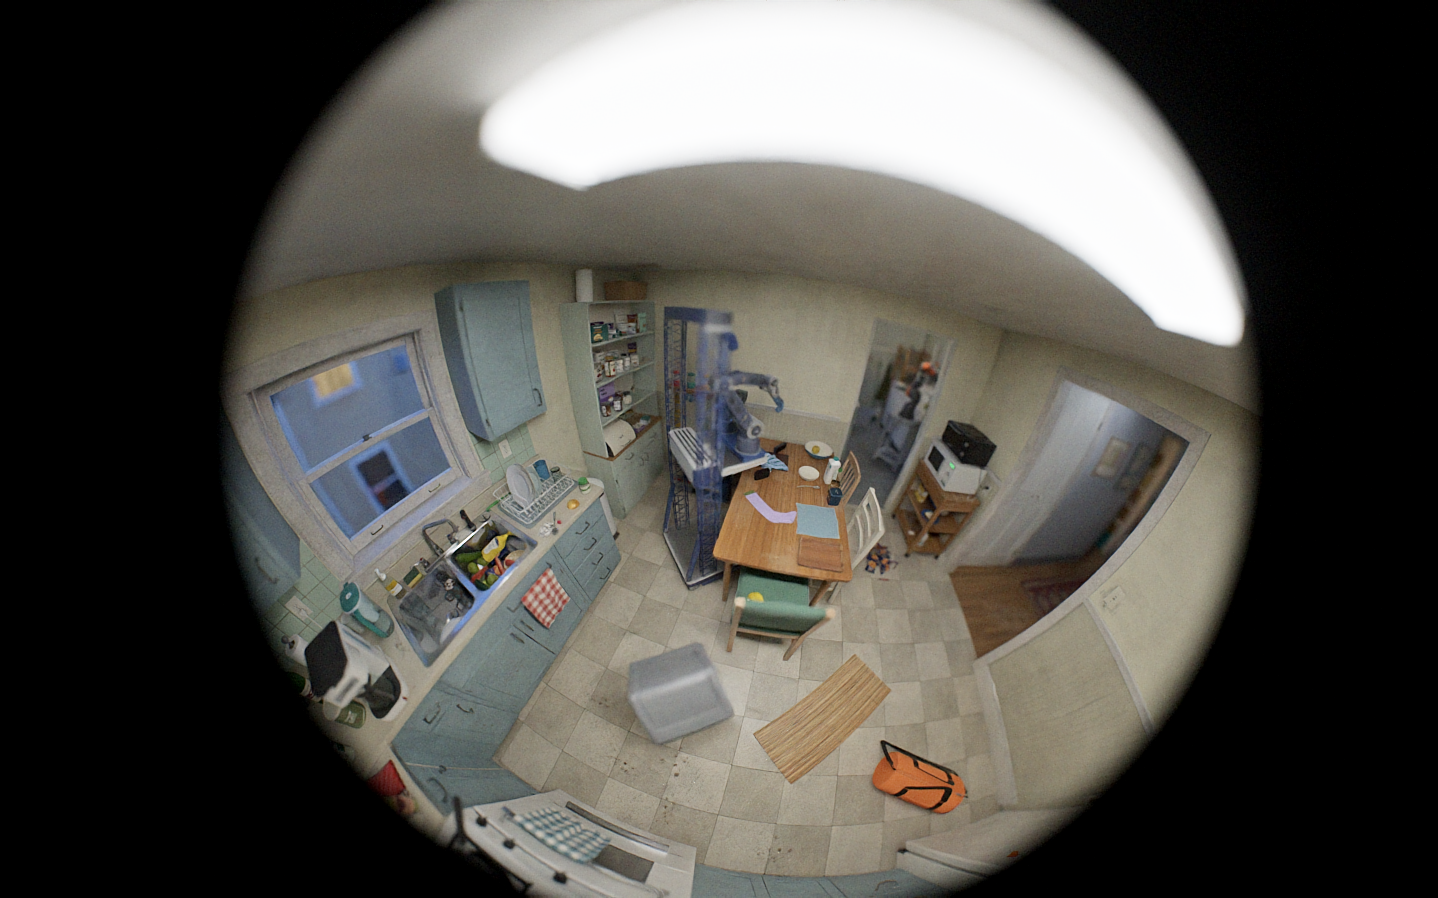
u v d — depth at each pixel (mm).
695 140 205
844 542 1385
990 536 1612
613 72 87
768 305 1987
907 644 1255
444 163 131
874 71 73
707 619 1498
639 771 537
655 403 2590
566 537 1140
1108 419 860
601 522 1461
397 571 463
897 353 4638
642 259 1436
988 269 526
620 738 685
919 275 924
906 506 2497
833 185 375
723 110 150
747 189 451
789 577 1416
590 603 1361
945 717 698
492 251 689
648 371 2446
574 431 1834
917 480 2340
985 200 234
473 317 686
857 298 1796
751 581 1377
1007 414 1458
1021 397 1312
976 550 1711
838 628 1449
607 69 83
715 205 561
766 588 1342
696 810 383
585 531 1303
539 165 193
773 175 375
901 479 2418
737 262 1501
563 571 1126
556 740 554
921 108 94
